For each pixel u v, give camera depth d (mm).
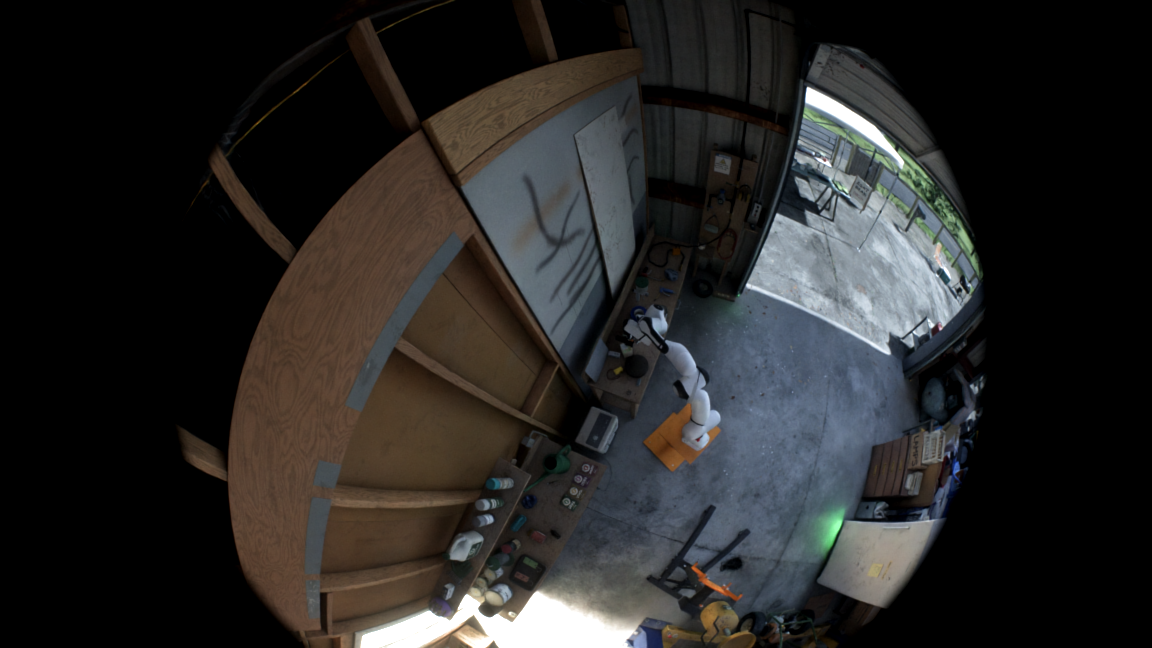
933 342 1080
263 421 270
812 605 921
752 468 2189
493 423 1480
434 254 687
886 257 2705
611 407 2821
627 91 1283
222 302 892
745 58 849
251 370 241
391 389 779
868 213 3296
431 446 1036
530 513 1706
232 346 1150
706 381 1342
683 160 2132
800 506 1794
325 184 1920
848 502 1524
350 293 480
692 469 2355
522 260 1091
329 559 447
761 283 3107
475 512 1318
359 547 627
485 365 1261
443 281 872
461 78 1868
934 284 1876
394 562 834
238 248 975
